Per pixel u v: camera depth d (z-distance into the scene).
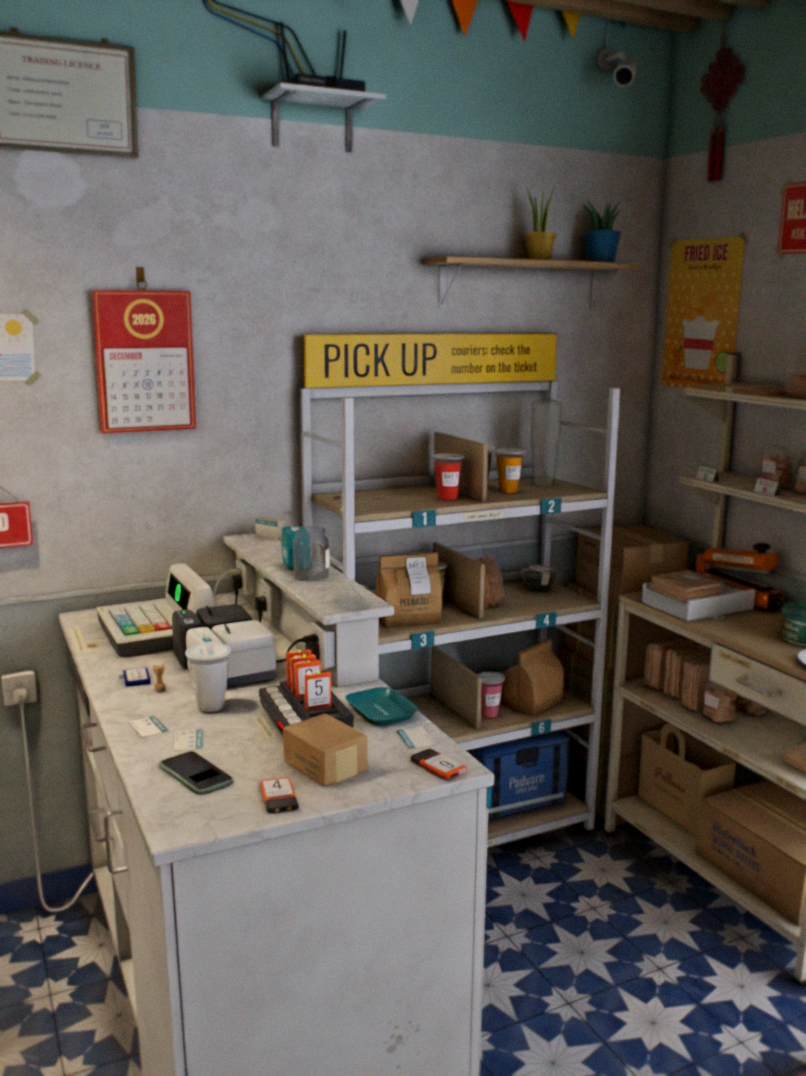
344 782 1.688
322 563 2.478
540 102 2.934
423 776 1.712
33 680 2.601
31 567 2.563
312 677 1.870
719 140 2.938
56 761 2.706
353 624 2.096
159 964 1.602
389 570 2.774
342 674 2.111
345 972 1.687
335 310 2.787
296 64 2.583
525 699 3.027
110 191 2.446
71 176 2.397
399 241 2.829
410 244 2.846
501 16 2.815
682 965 2.539
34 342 2.444
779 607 2.828
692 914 2.758
